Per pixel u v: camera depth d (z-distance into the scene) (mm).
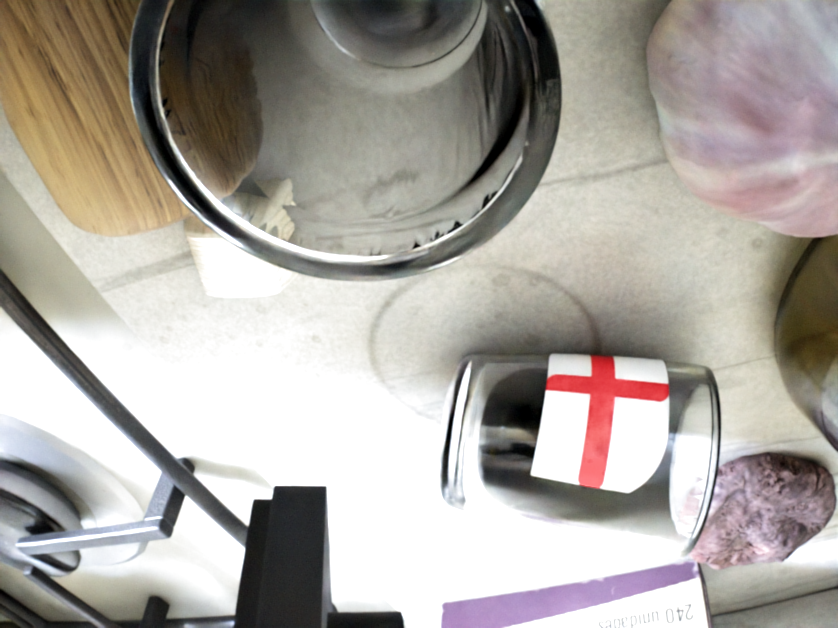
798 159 100
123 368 235
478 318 181
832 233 116
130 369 235
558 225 161
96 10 94
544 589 274
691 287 170
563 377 163
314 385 203
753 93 97
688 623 237
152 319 190
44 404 254
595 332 182
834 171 100
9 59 97
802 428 202
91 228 117
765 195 107
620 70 135
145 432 239
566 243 164
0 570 373
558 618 262
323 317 185
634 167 149
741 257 162
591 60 134
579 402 157
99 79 99
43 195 164
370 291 178
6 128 151
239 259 152
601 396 158
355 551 266
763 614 278
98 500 292
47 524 272
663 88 110
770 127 98
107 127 103
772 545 219
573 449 154
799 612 270
